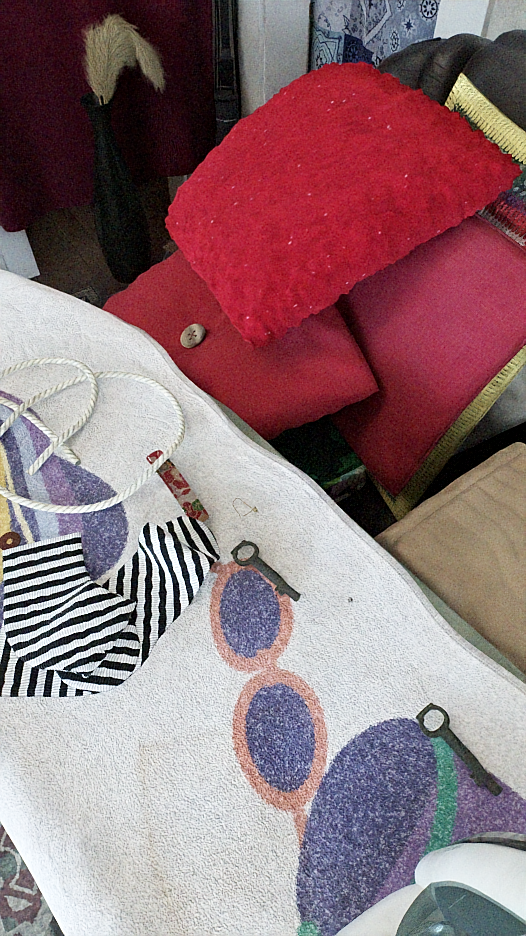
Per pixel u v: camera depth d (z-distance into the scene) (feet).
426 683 1.668
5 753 1.533
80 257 7.707
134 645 1.708
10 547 1.909
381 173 2.335
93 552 1.905
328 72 2.754
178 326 3.049
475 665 1.691
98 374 2.338
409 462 2.750
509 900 0.914
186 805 1.488
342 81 2.661
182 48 6.343
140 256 7.079
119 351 2.441
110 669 1.667
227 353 2.732
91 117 5.922
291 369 2.613
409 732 1.593
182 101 6.714
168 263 3.208
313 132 2.556
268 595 1.822
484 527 2.451
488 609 2.255
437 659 1.705
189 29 6.318
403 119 2.460
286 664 1.699
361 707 1.630
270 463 2.108
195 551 1.831
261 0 6.177
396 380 2.691
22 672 1.667
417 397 2.630
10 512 1.991
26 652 1.685
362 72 2.728
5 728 1.575
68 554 1.888
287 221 2.393
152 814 1.476
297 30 6.593
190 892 1.382
